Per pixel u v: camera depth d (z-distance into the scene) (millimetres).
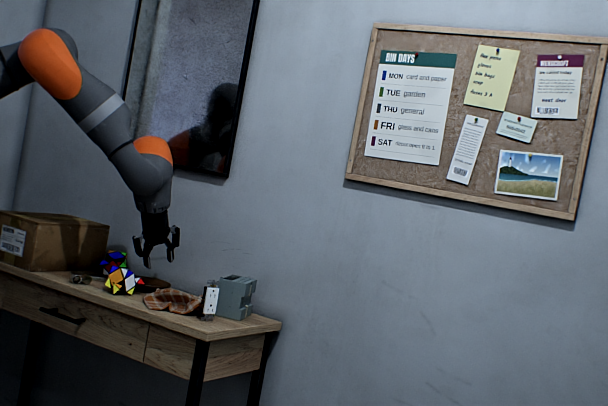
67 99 2025
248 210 2260
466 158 1917
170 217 2408
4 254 2287
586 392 1758
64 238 2301
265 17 2267
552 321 1805
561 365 1789
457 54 1947
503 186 1866
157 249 2428
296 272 2165
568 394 1778
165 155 2135
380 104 2047
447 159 1946
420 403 1959
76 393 2572
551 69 1824
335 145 2124
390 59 2040
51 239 2262
